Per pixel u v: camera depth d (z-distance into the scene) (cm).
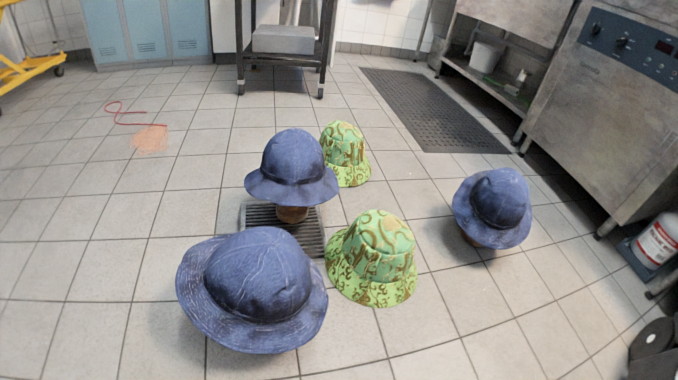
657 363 41.2
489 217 70.7
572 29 91.9
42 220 63.7
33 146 87.8
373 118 139.7
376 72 198.9
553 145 111.4
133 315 52.3
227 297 39.9
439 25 231.5
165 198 80.2
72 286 52.7
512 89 152.0
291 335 45.2
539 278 76.8
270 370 50.5
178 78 152.0
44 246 57.9
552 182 122.7
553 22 103.9
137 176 85.3
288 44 132.3
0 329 38.9
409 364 55.0
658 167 66.6
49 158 84.2
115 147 95.2
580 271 80.6
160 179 86.0
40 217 64.2
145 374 44.1
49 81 139.3
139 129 106.5
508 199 66.7
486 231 72.2
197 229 73.8
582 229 98.4
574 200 114.1
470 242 83.7
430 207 94.9
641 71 67.7
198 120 117.1
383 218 63.7
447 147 128.4
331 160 94.4
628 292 74.9
